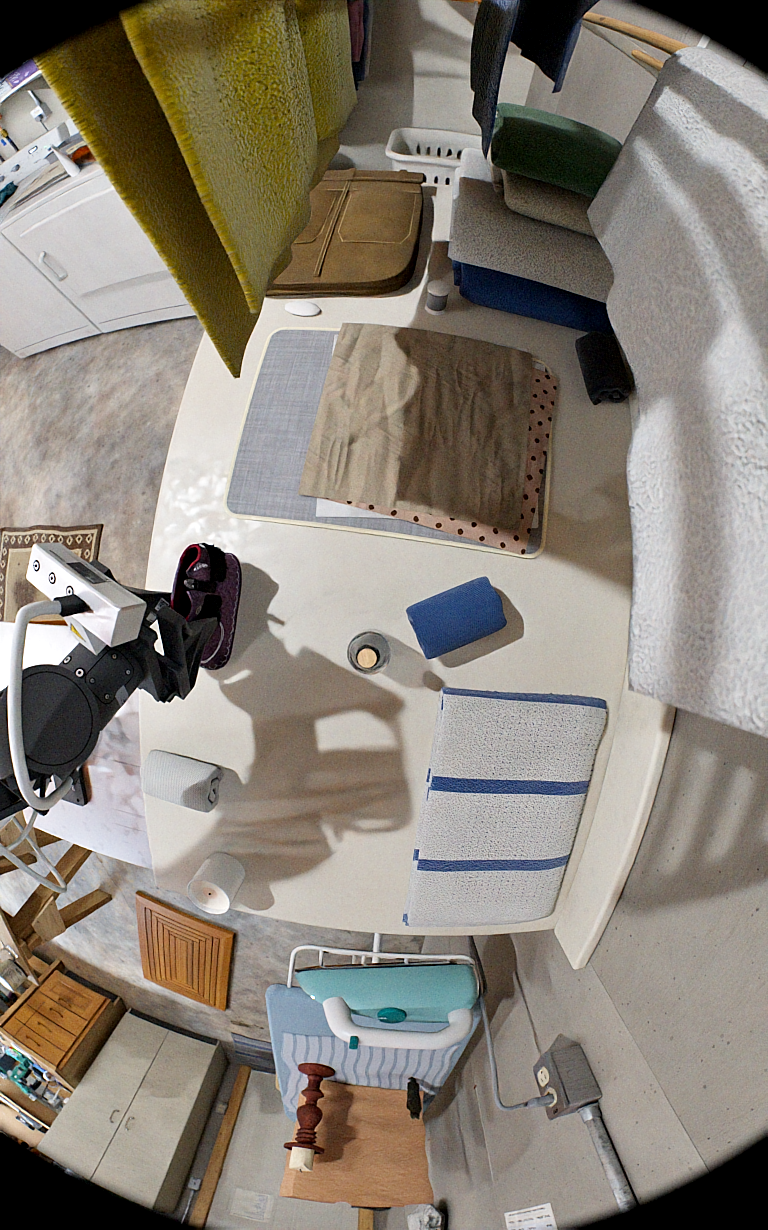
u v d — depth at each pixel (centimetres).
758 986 10.1
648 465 13.0
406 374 41.8
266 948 130.8
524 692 42.1
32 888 130.7
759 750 21.3
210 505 42.3
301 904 41.9
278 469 42.1
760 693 7.2
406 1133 27.4
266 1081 120.0
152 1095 64.5
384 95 60.6
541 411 41.9
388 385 41.8
